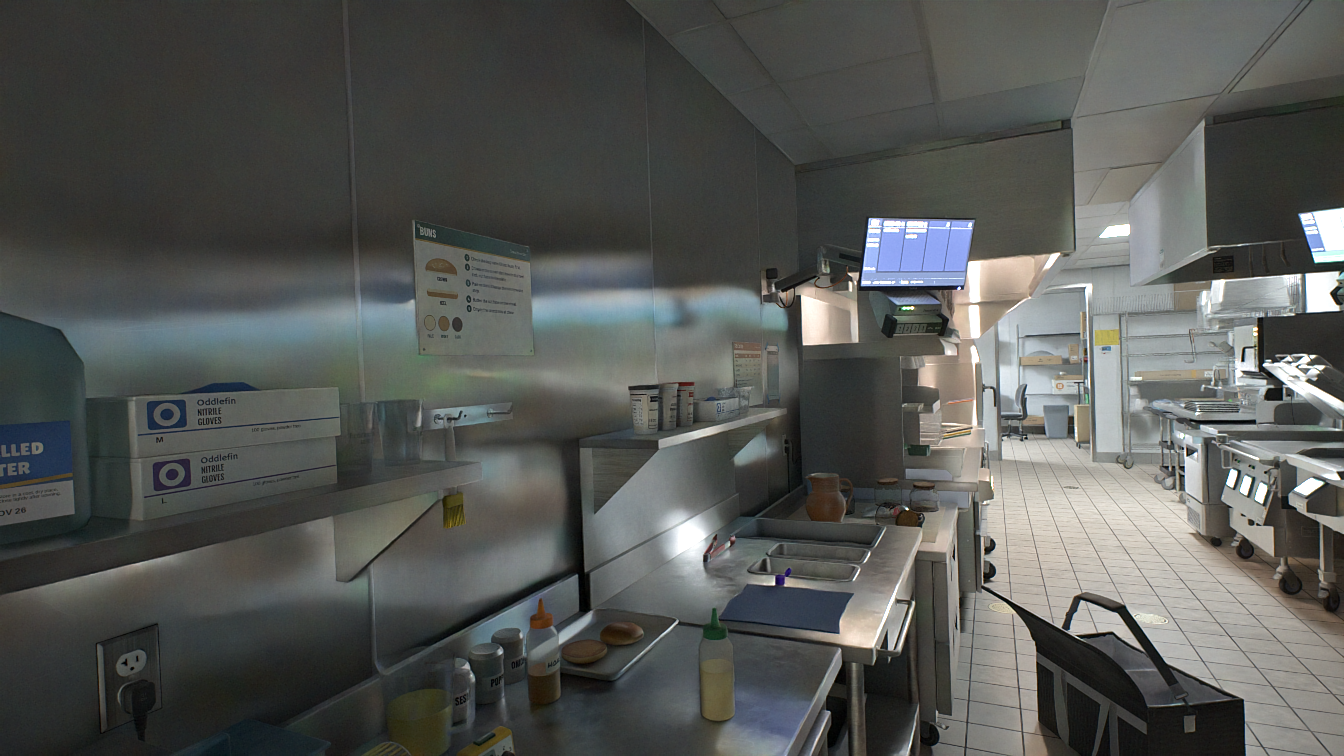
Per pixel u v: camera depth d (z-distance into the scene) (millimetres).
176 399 750
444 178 1456
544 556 1739
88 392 872
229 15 1049
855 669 1565
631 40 2252
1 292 798
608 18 2117
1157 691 2609
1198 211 3693
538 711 1279
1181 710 2299
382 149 1308
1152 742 2291
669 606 1848
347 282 1228
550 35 1829
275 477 850
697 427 2058
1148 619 3939
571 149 1907
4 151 804
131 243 920
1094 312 9619
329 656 1174
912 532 2541
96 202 885
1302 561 4887
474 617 1501
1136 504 6912
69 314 856
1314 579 4502
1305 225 3192
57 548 605
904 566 2125
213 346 1013
